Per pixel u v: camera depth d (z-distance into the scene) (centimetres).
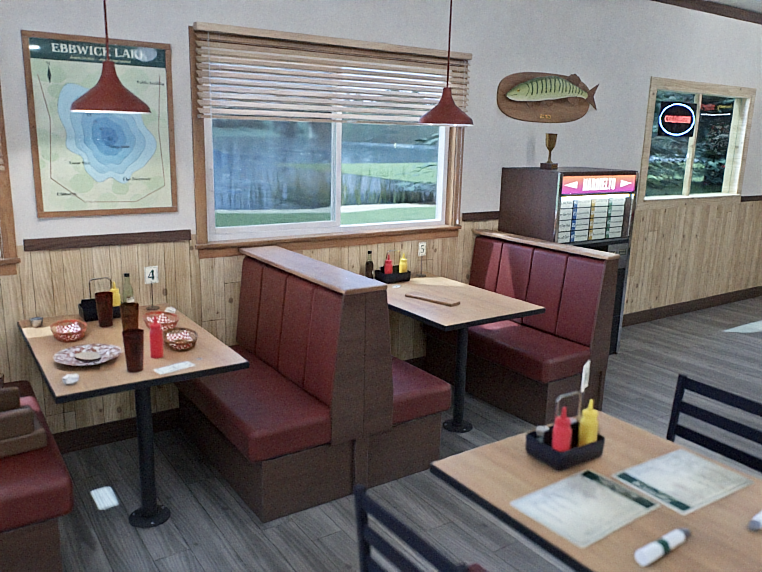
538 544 161.5
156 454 351.5
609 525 165.6
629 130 562.6
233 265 384.0
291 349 332.3
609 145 551.7
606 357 407.5
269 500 291.3
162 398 375.8
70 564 261.8
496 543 282.5
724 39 614.1
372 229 442.7
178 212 359.9
